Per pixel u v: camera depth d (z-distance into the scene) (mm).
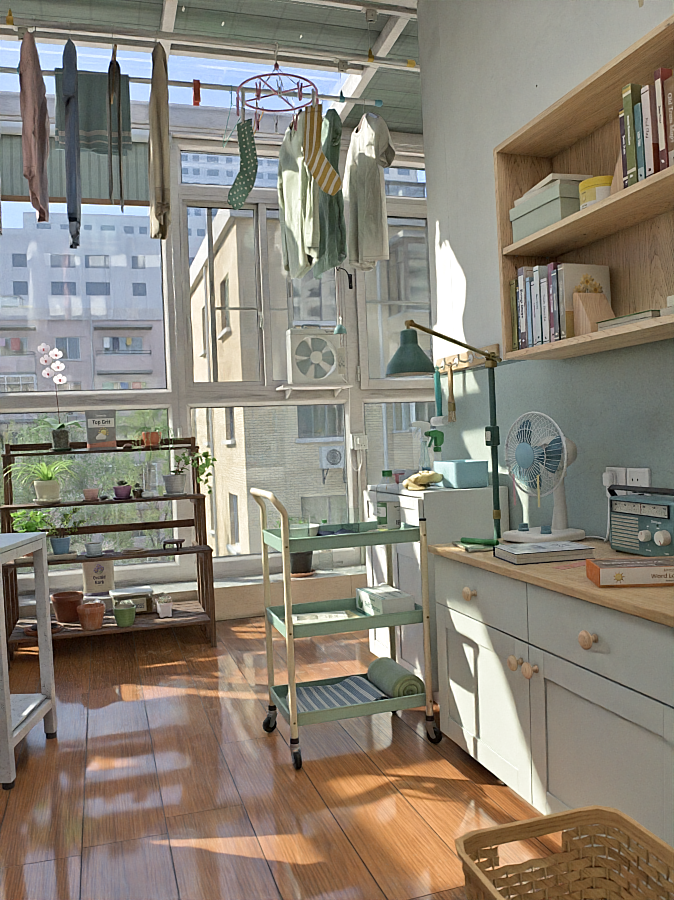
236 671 3029
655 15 1794
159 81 2623
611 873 897
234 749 2243
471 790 1912
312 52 3043
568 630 1536
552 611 1590
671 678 1249
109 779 2057
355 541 2173
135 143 3994
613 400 2040
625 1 1893
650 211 1780
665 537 1675
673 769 1249
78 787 2011
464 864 829
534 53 2308
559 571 1663
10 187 3797
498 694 1840
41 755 2234
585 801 1504
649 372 1898
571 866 901
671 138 1532
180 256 4138
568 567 1702
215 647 3404
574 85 2126
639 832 856
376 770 2059
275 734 2350
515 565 1766
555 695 1600
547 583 1580
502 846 1635
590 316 1880
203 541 3554
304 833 1734
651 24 1810
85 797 1950
